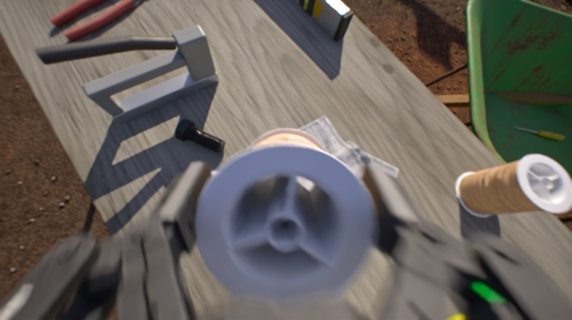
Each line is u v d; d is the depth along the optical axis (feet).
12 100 3.661
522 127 3.044
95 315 0.226
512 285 0.188
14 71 3.805
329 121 1.275
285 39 1.427
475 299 0.233
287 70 1.357
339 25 1.358
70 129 1.115
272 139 0.456
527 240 1.185
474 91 1.958
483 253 0.213
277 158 0.286
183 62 1.040
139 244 0.222
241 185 0.294
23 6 1.302
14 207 3.187
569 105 3.137
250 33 1.413
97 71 1.226
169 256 0.211
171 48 0.957
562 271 1.154
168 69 1.027
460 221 1.179
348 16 1.307
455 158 1.291
